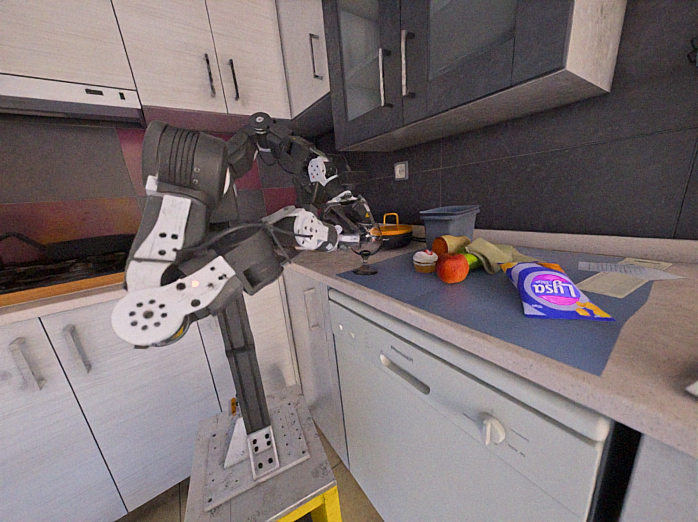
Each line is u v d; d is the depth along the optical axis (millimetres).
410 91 683
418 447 562
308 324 855
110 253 1137
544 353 317
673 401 240
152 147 309
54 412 748
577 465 305
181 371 923
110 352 798
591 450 289
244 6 1073
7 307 698
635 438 721
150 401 883
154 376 877
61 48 813
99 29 852
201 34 1006
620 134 610
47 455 756
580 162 676
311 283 855
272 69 1174
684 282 474
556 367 294
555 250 747
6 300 702
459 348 422
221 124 1241
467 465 455
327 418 1033
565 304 404
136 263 277
